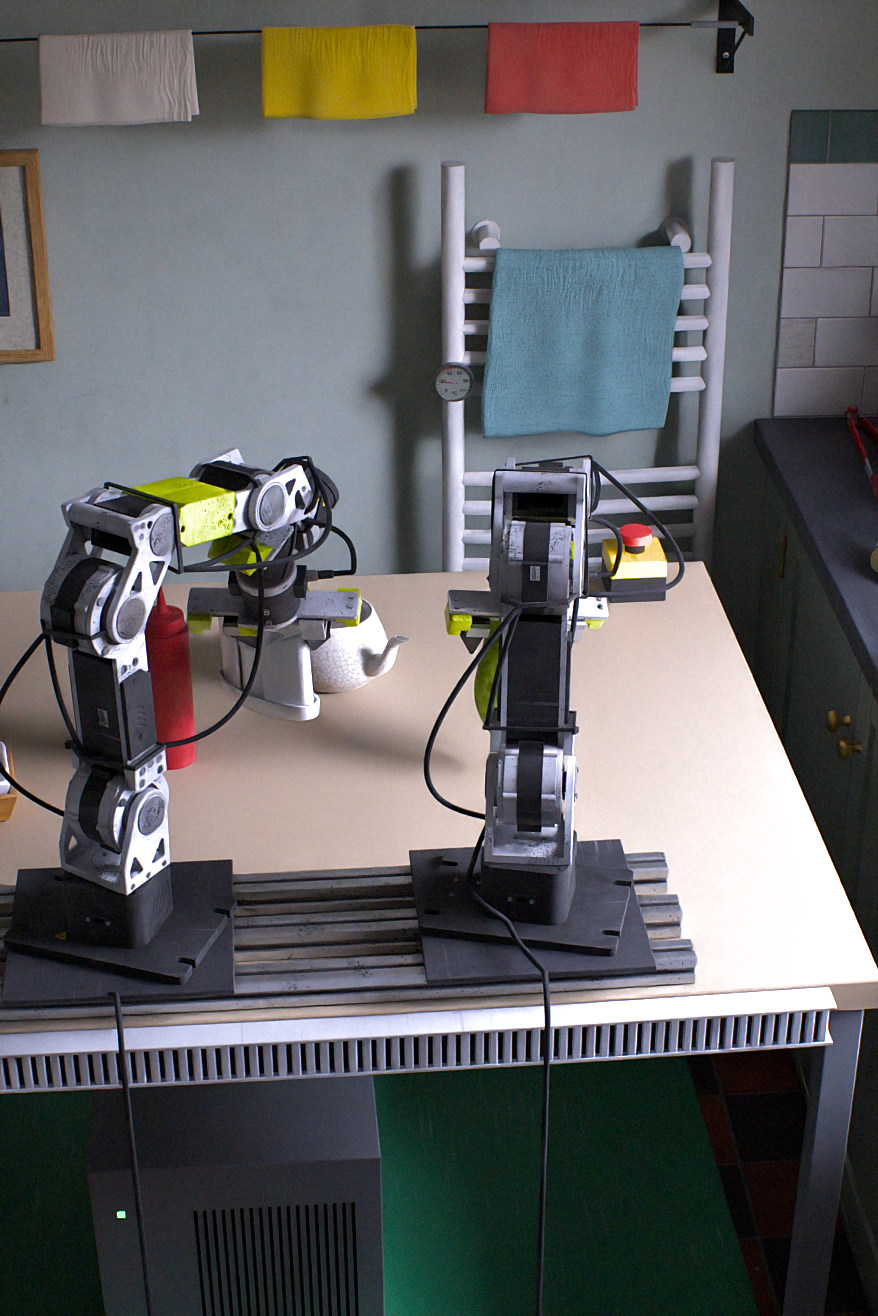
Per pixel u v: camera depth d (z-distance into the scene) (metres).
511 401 3.010
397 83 2.729
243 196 2.949
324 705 2.426
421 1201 2.700
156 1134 2.348
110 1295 2.384
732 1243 2.630
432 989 1.962
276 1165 2.311
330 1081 2.427
